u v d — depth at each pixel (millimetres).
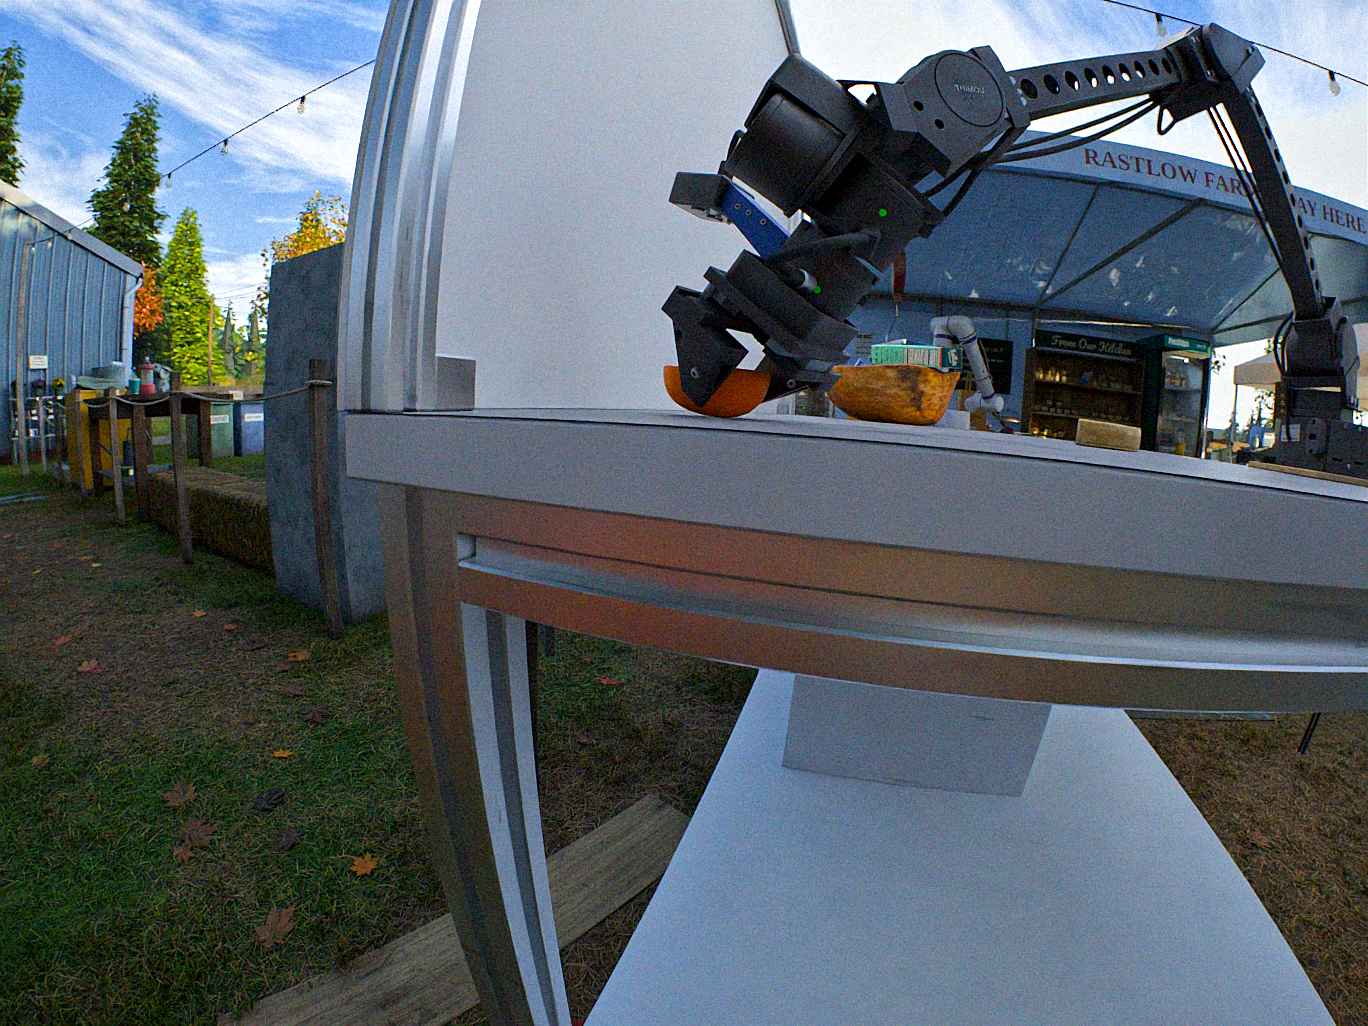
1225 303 3774
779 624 165
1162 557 116
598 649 1656
